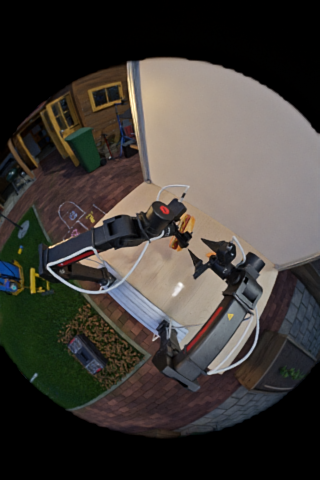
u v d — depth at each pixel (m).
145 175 0.883
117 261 0.733
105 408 0.776
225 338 0.185
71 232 1.758
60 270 0.283
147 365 1.151
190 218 0.437
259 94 0.124
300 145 0.181
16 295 1.285
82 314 1.290
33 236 1.734
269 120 0.198
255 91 0.121
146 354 1.205
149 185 0.950
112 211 0.861
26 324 1.134
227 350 0.549
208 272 0.712
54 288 1.393
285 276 1.510
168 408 0.869
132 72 0.187
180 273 0.711
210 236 0.793
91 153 1.923
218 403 0.858
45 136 3.216
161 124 0.471
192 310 0.639
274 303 1.382
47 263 0.225
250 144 0.329
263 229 0.602
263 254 0.743
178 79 0.212
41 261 0.221
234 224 0.743
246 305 0.210
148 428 0.589
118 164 2.337
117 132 2.420
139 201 0.890
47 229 1.790
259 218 0.572
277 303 1.374
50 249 0.238
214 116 0.315
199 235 0.795
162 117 0.431
